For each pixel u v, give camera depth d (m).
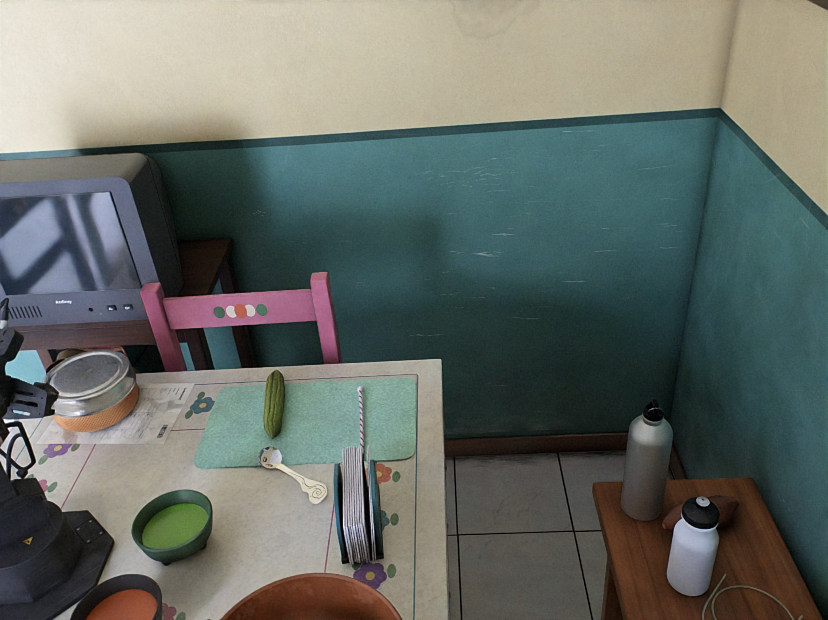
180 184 1.832
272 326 2.062
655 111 1.712
